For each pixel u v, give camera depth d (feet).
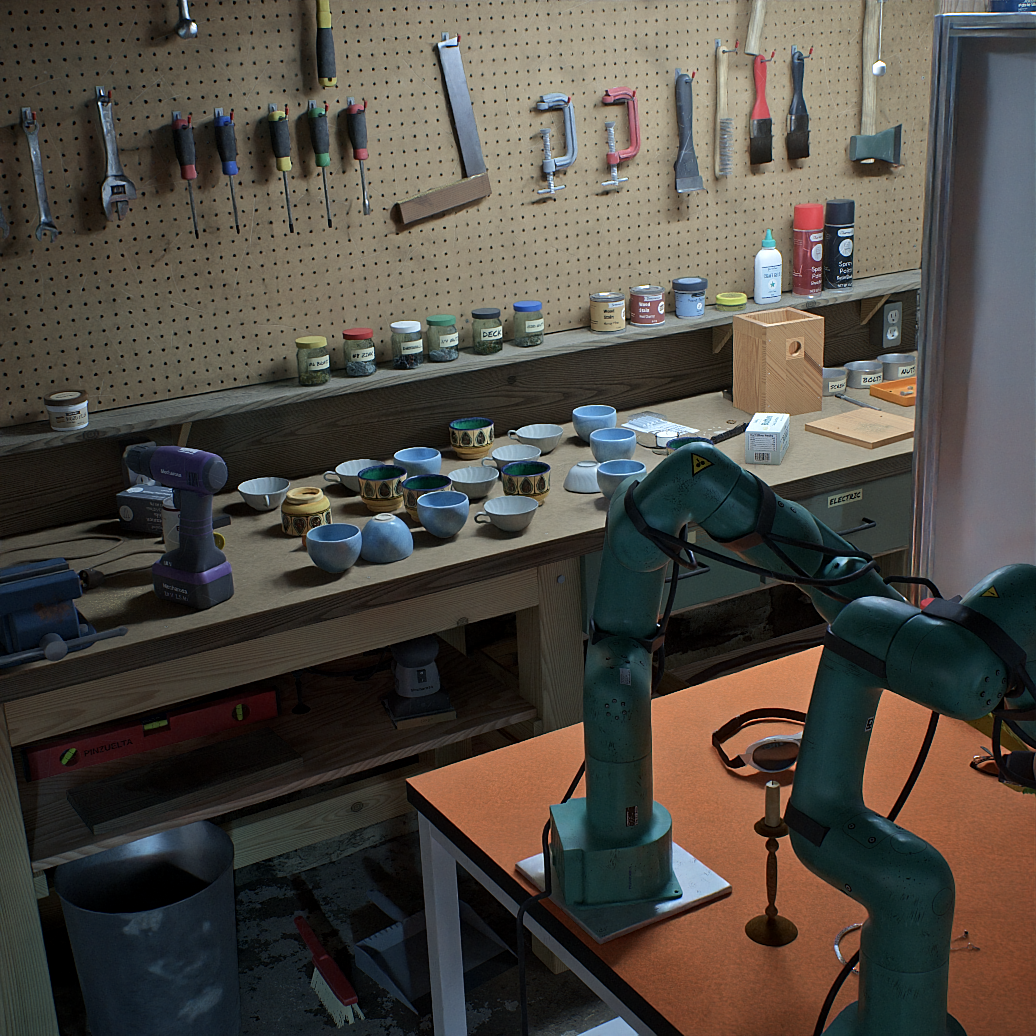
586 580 8.757
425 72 9.429
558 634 8.836
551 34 9.789
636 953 5.631
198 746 8.730
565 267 10.318
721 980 5.462
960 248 7.577
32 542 8.803
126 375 9.010
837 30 10.911
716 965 5.544
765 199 11.004
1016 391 7.458
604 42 9.997
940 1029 4.620
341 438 9.838
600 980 5.652
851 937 5.668
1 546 8.763
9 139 8.334
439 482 8.953
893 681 4.463
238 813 10.420
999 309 7.443
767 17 10.582
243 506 9.240
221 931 8.729
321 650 8.073
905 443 9.829
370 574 8.092
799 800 4.731
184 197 8.894
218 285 9.139
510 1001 9.344
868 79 11.033
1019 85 7.067
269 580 8.076
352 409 9.820
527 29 9.701
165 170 8.797
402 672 8.827
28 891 7.615
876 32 10.958
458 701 9.116
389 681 9.418
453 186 9.662
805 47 10.812
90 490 9.102
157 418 8.833
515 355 9.922
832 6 10.835
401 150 9.490
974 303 7.572
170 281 8.988
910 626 4.446
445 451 10.121
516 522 8.522
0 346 8.783
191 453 7.537
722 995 5.384
